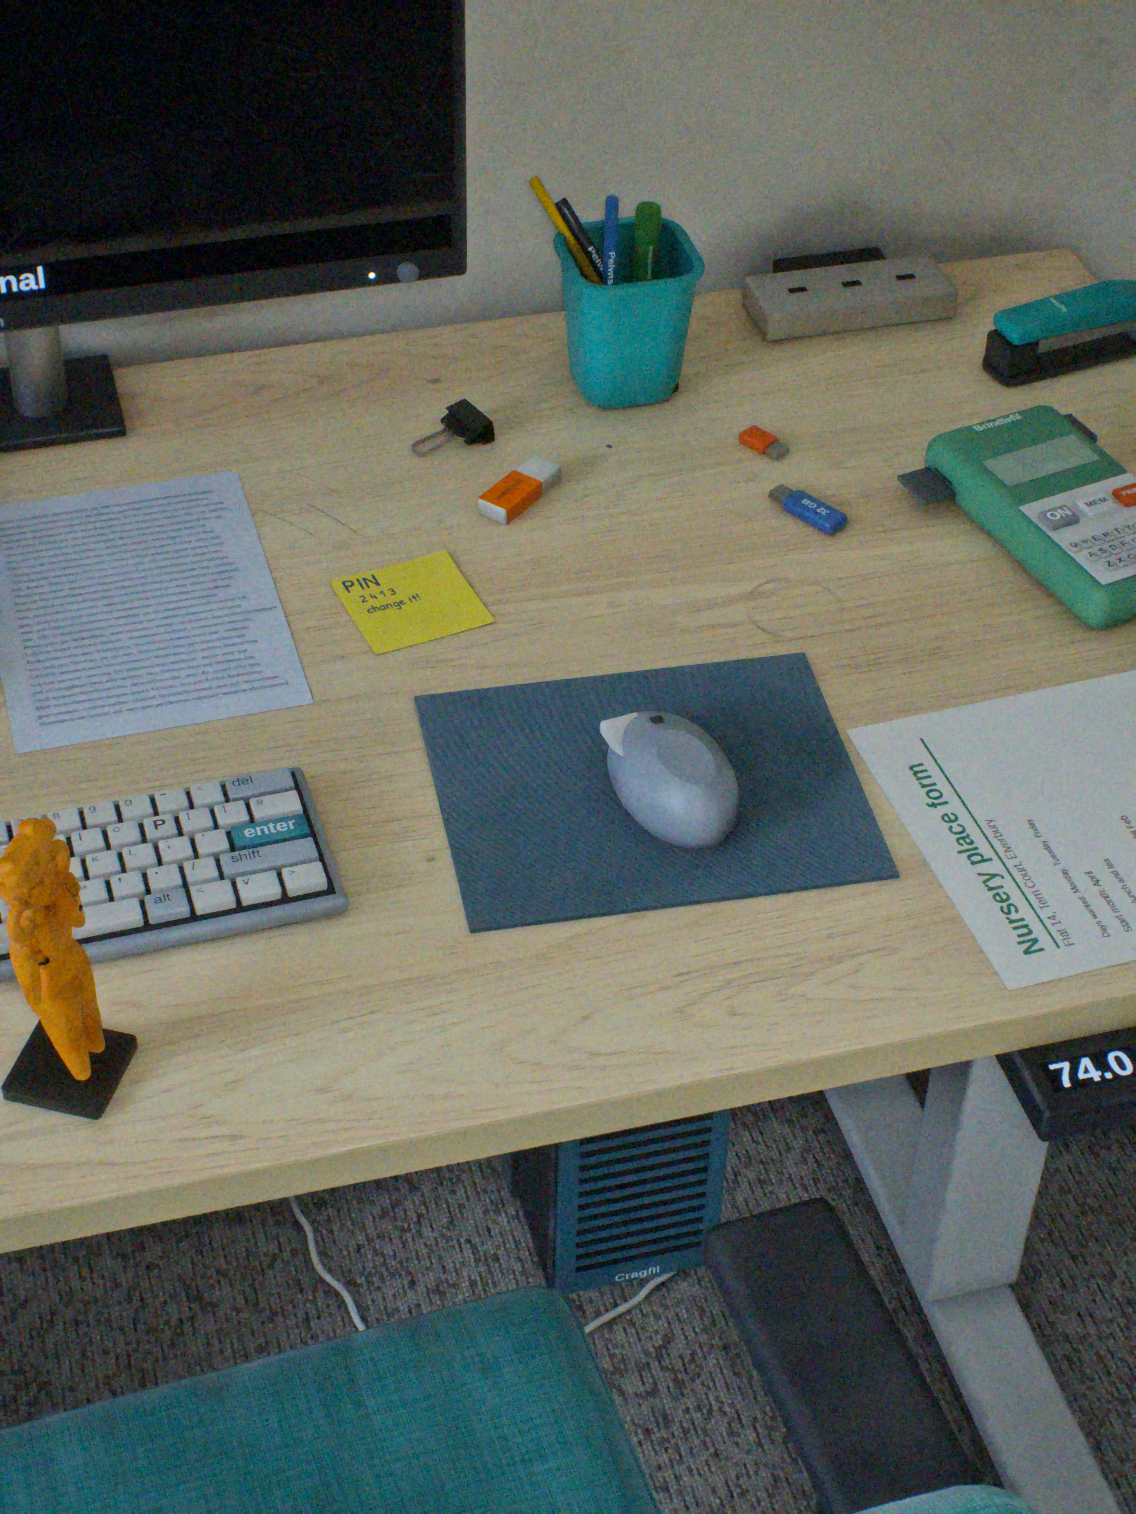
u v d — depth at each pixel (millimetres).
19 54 1224
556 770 1359
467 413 1598
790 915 1283
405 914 1277
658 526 1536
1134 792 1358
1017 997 1242
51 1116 1171
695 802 1296
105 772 1355
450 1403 1340
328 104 1287
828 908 1287
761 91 1680
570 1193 1449
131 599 1469
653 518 1542
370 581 1487
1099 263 1852
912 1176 1936
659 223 1597
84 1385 1924
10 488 1553
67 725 1383
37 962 1114
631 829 1325
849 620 1469
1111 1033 1259
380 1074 1195
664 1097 1196
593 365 1605
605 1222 1477
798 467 1587
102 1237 2032
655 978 1247
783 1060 1208
